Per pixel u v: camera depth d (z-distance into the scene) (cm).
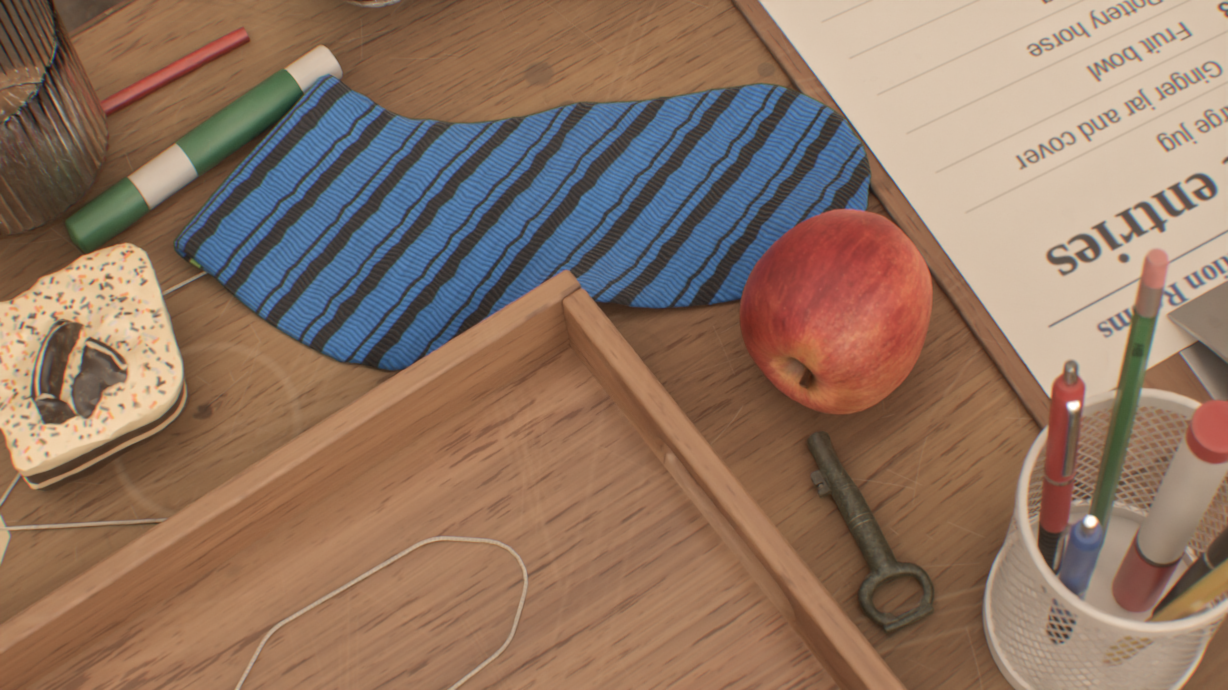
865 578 62.6
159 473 67.3
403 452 66.3
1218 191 69.4
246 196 71.5
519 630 62.7
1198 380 65.6
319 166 72.6
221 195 71.5
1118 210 69.3
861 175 70.5
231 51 77.0
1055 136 71.1
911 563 62.7
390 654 62.5
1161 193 69.5
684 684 61.3
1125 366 52.7
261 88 73.8
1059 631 54.6
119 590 61.7
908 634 62.1
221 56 76.9
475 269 70.1
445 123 73.5
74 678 62.8
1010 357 66.6
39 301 66.4
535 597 63.2
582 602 63.0
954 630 62.1
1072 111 71.7
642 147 72.4
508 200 71.4
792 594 59.2
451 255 70.5
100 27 78.3
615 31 75.8
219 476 67.0
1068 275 68.0
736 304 69.0
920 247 69.2
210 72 76.5
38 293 66.5
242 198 71.4
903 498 64.6
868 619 62.5
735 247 69.6
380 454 65.7
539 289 65.3
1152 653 60.7
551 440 66.1
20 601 65.1
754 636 61.9
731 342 68.2
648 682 61.4
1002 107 72.0
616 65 75.0
